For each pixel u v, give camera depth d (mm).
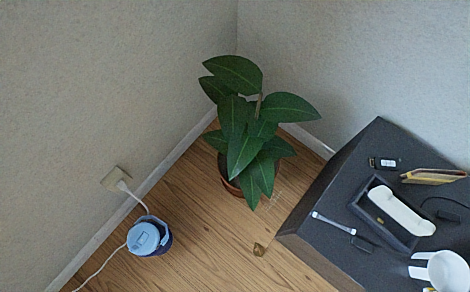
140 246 968
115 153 873
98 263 1176
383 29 642
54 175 703
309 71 930
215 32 906
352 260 695
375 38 674
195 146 1339
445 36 565
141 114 855
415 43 618
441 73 631
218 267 1172
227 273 1165
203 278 1159
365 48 715
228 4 864
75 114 633
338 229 719
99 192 942
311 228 719
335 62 821
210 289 1146
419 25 582
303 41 842
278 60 995
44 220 787
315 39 804
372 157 779
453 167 770
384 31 644
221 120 719
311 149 1332
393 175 763
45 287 1055
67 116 617
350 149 853
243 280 1157
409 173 712
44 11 440
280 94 670
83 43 534
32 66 481
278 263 1177
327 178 871
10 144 542
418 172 687
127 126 834
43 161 642
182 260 1180
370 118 908
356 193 731
